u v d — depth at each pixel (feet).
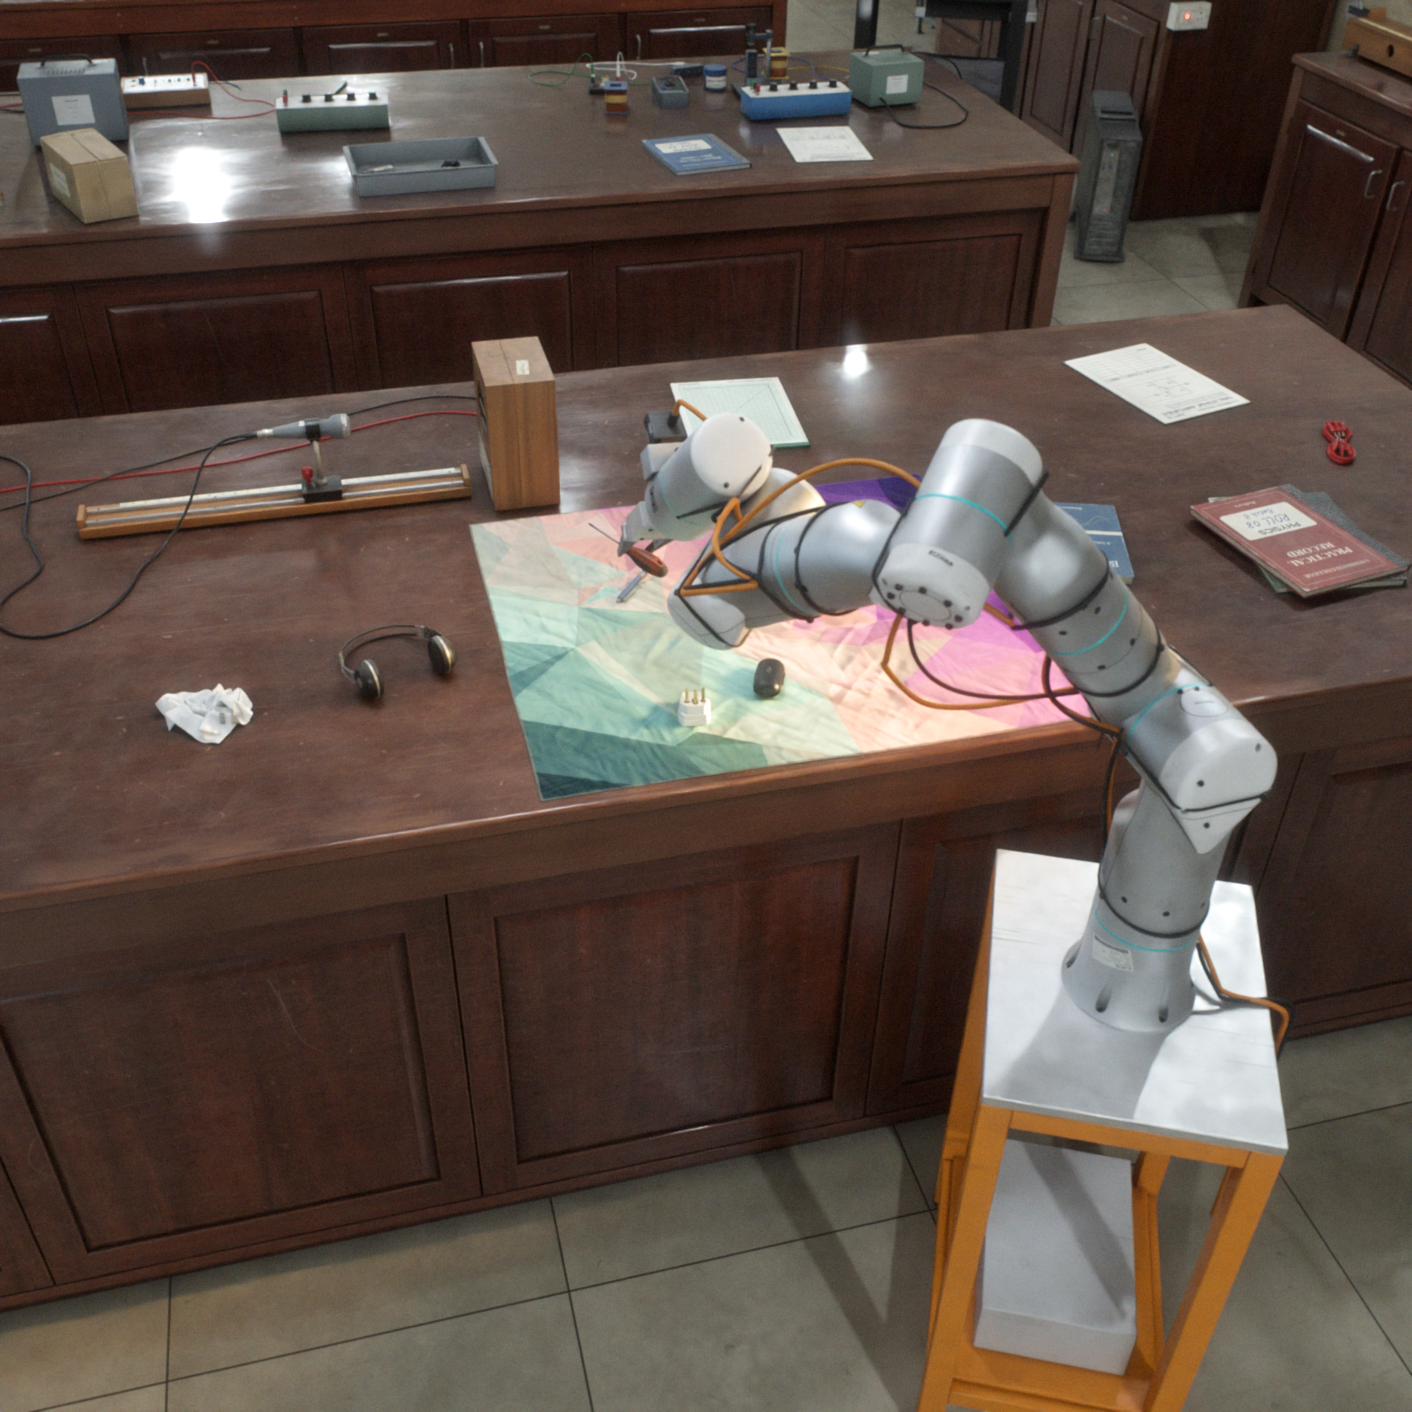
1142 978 5.589
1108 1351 6.599
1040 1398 6.648
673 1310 7.445
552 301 12.606
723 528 5.574
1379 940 8.229
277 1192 7.141
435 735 6.425
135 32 17.623
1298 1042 8.877
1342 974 8.336
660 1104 7.483
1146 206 20.250
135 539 7.688
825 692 6.710
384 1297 7.478
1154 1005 5.657
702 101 14.293
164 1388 7.088
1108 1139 5.456
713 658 6.909
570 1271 7.608
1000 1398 6.645
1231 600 7.374
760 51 19.561
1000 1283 6.687
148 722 6.469
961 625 4.484
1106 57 20.285
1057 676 6.834
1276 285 17.075
